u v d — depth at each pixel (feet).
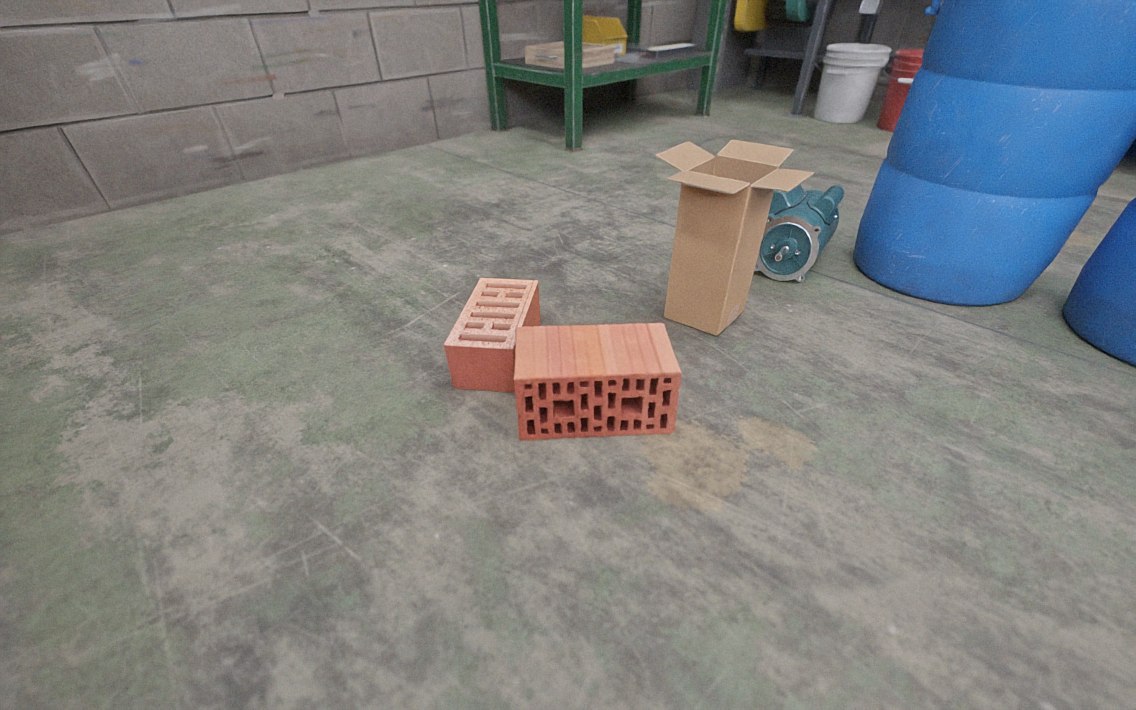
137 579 2.010
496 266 4.087
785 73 9.656
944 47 3.000
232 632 1.850
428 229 4.662
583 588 1.977
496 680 1.724
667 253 4.264
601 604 1.927
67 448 2.557
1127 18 2.461
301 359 3.130
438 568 2.044
